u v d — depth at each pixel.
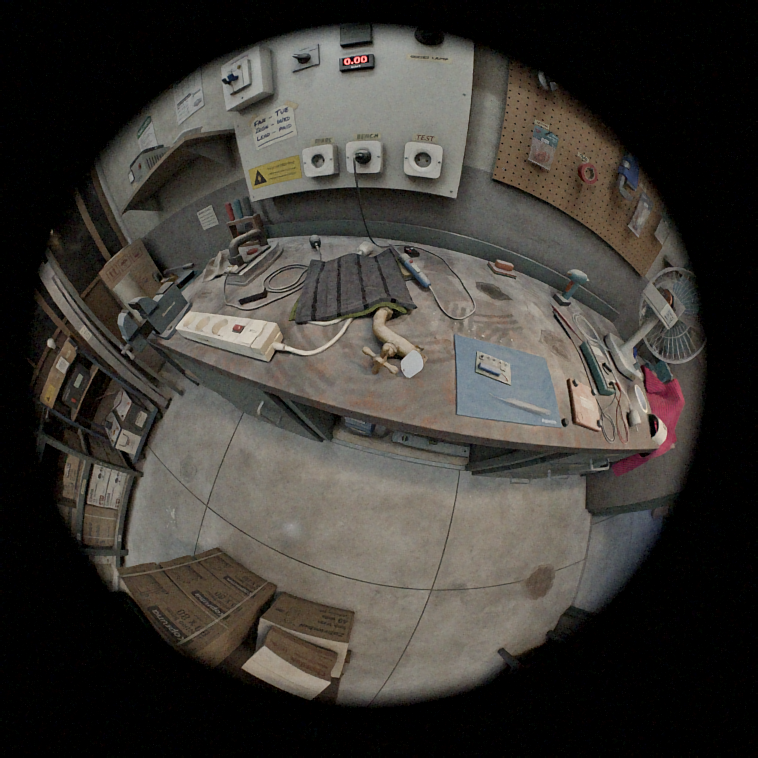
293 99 0.158
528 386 0.258
